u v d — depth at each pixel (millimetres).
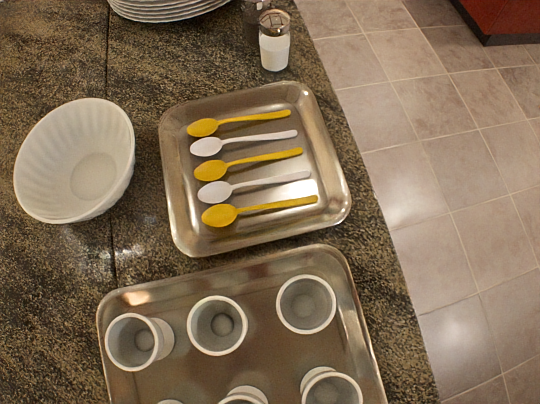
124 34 460
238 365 304
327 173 367
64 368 301
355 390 246
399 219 1241
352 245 347
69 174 370
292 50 440
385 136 1366
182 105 388
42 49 459
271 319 320
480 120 1401
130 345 280
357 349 302
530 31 1488
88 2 496
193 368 303
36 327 315
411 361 304
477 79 1489
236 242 332
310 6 1653
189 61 436
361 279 334
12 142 397
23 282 332
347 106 1418
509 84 1485
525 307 1107
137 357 273
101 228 355
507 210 1248
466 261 1179
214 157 381
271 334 315
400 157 1332
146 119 403
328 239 349
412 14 1646
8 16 501
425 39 1577
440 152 1341
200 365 304
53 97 422
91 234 352
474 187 1285
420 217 1243
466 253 1190
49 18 487
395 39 1570
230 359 306
